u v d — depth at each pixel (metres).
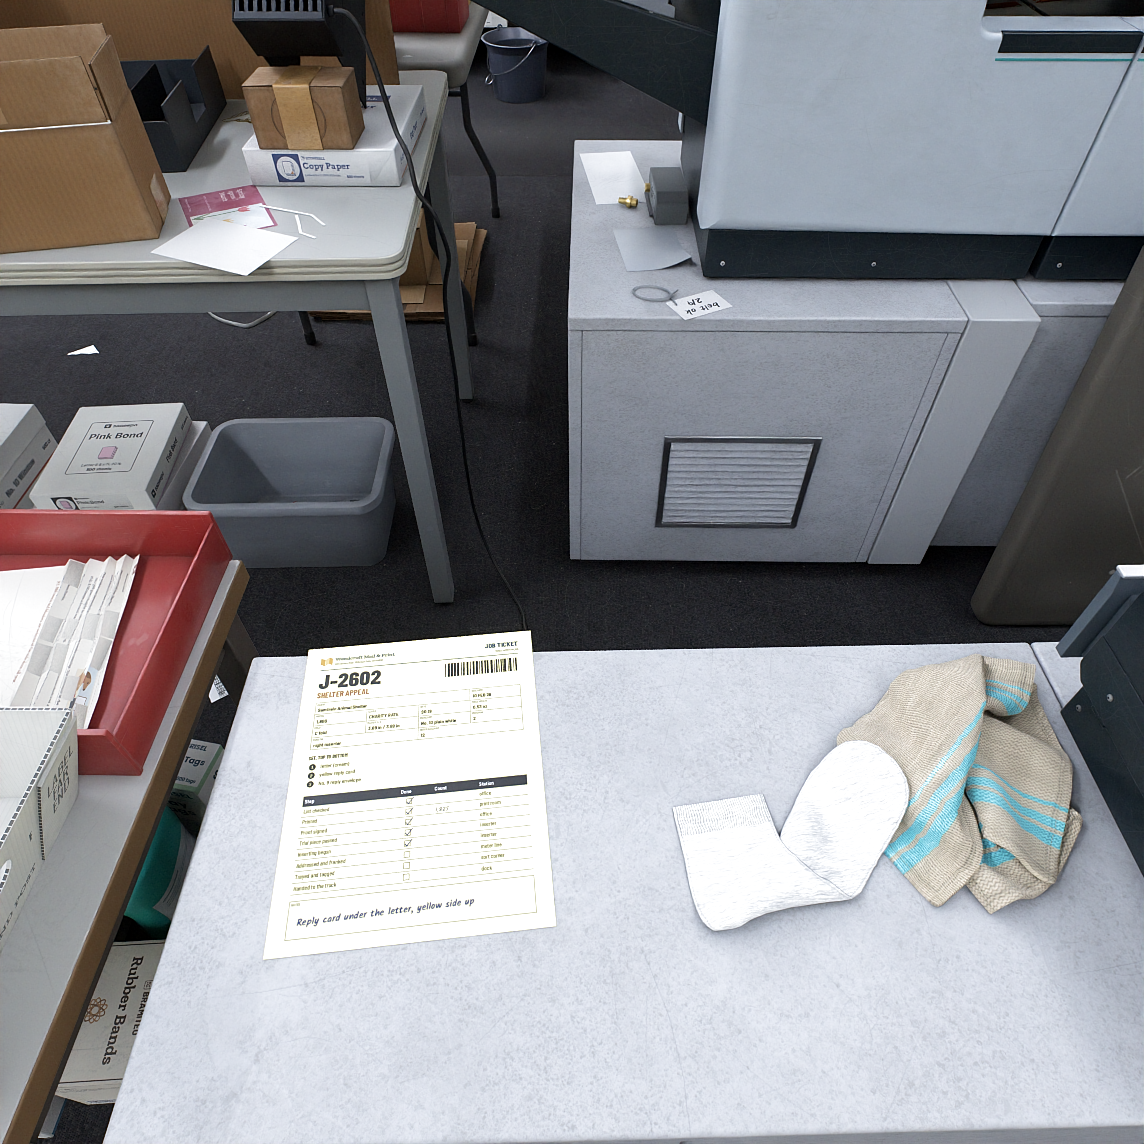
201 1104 0.505
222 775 0.660
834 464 1.364
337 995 0.547
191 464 1.630
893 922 0.580
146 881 0.801
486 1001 0.545
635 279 1.226
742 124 1.039
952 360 1.203
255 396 2.024
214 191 1.117
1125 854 0.614
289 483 1.741
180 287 1.037
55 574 0.802
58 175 0.939
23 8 1.289
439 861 0.610
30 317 2.286
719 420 1.295
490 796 0.646
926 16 0.945
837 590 1.579
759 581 1.595
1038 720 0.690
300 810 0.638
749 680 0.723
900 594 1.572
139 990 0.798
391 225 1.044
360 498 1.758
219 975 0.556
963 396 1.247
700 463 1.362
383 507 1.600
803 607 1.549
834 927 0.577
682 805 0.641
